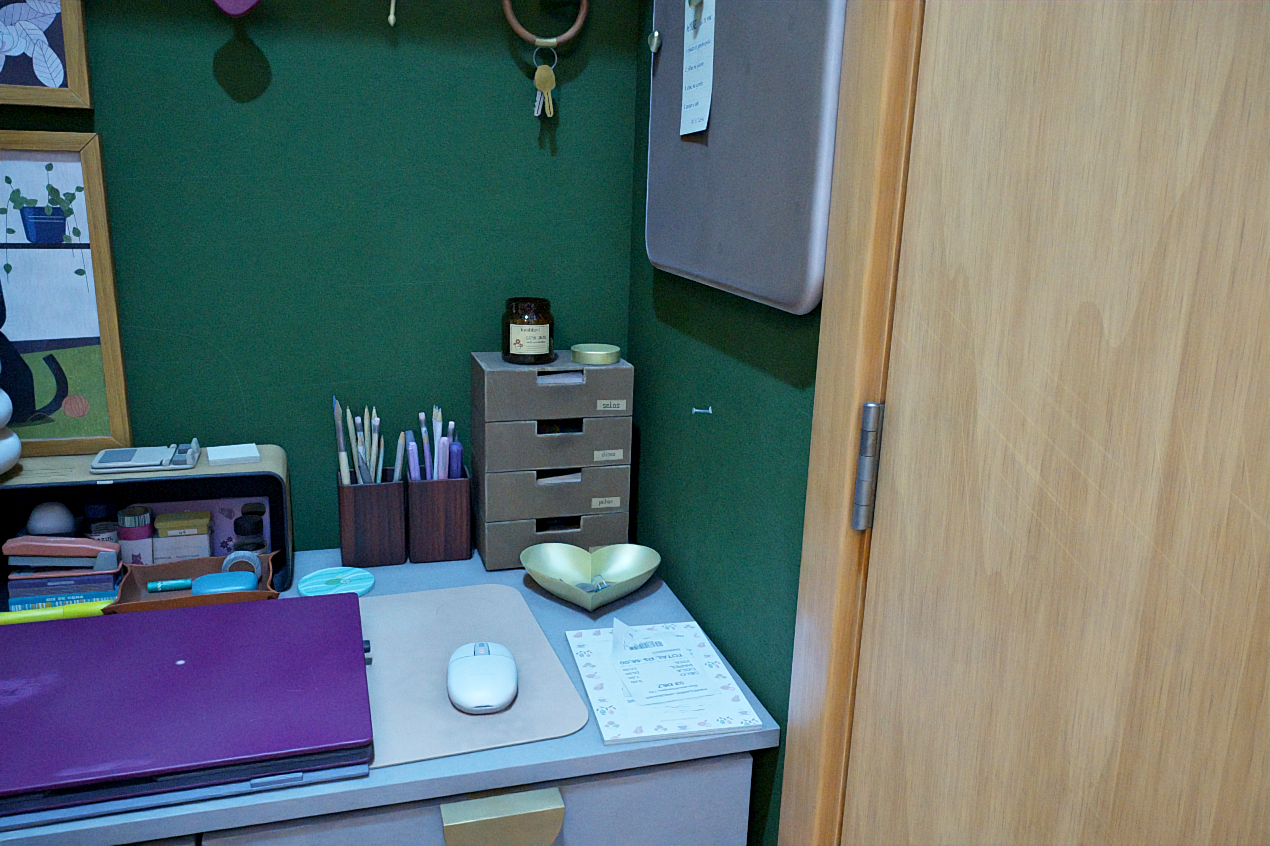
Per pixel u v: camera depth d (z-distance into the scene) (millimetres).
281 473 1023
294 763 719
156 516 1072
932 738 610
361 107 1050
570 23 1091
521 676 880
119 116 987
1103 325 460
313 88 1032
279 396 1100
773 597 823
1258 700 390
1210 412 406
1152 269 432
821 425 697
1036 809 519
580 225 1151
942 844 604
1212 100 399
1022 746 528
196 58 994
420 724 799
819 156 671
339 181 1062
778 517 807
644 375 1143
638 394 1168
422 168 1084
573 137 1123
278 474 1009
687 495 1017
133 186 1006
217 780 705
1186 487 419
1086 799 484
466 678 827
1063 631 494
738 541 891
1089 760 481
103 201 983
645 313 1129
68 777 675
